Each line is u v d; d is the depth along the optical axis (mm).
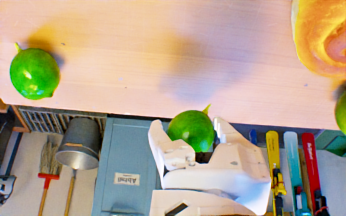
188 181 159
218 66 246
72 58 241
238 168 156
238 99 285
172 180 159
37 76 208
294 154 1757
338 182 1926
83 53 236
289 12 196
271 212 1686
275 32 212
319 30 158
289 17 199
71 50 233
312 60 178
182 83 267
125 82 267
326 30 157
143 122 1585
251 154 178
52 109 1647
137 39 223
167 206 146
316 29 159
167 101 291
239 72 252
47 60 216
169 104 295
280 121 318
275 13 197
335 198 1849
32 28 213
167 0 192
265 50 228
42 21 207
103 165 1410
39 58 212
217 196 150
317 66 181
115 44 227
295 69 245
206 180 158
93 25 211
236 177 156
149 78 262
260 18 202
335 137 1904
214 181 158
